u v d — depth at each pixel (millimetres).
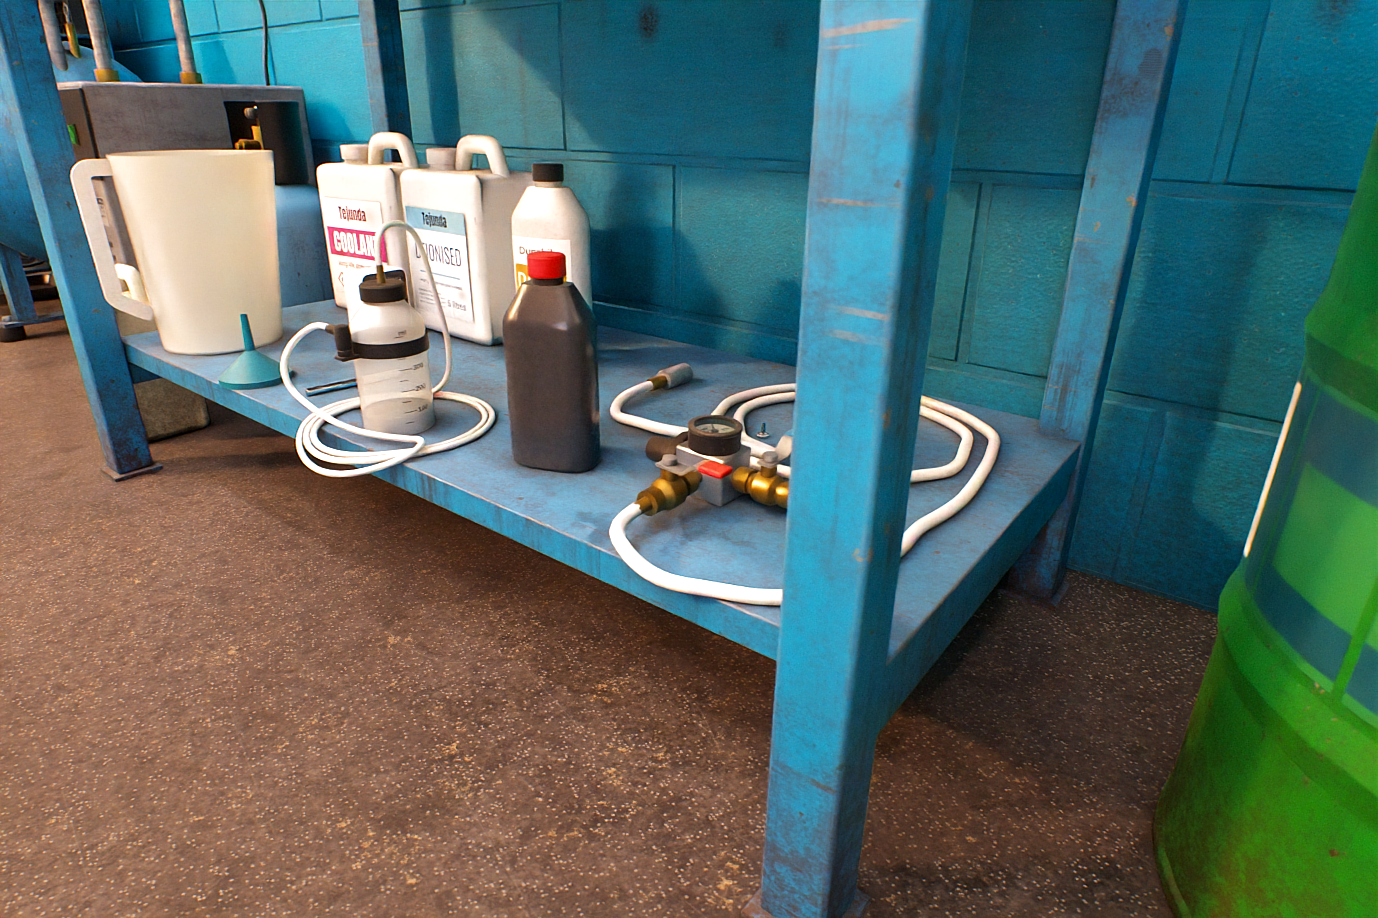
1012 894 574
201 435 1372
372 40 1359
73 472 1227
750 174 1103
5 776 664
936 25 326
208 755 690
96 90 1360
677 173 1180
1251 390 818
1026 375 957
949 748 708
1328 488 432
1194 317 830
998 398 983
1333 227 739
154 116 1436
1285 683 457
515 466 770
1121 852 607
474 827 624
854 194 359
